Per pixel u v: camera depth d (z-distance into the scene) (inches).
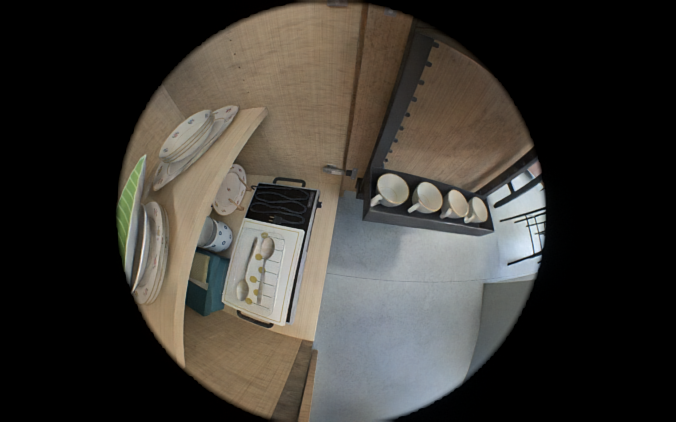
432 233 23.79
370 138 12.36
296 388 5.42
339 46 5.41
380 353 15.96
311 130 12.77
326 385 13.50
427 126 9.48
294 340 12.61
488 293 16.94
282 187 18.82
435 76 5.51
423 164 13.78
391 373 14.13
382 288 20.28
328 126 12.08
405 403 10.40
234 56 5.45
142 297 2.92
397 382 13.14
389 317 18.41
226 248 16.31
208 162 7.69
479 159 10.20
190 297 10.67
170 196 6.66
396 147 12.65
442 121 8.50
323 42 5.22
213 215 19.02
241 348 8.19
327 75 7.53
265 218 17.32
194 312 9.95
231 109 9.11
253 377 5.32
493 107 5.06
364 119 10.54
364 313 18.79
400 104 6.94
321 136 13.36
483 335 13.27
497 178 9.91
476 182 13.36
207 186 6.91
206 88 7.50
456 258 21.79
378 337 17.14
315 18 3.62
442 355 14.41
